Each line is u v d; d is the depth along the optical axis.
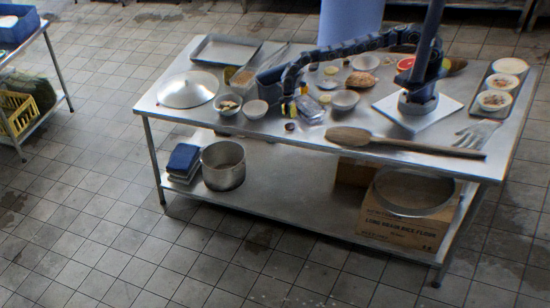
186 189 3.214
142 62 4.656
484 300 2.497
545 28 3.583
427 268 2.678
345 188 2.895
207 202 3.371
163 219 3.376
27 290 3.292
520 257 2.586
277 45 2.864
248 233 3.123
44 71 5.012
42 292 3.249
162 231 3.312
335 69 2.582
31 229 3.642
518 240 2.646
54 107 4.220
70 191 3.792
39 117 4.158
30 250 3.513
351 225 2.729
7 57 3.612
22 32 3.688
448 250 2.381
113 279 3.168
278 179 3.068
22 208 3.810
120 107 4.301
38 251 3.487
